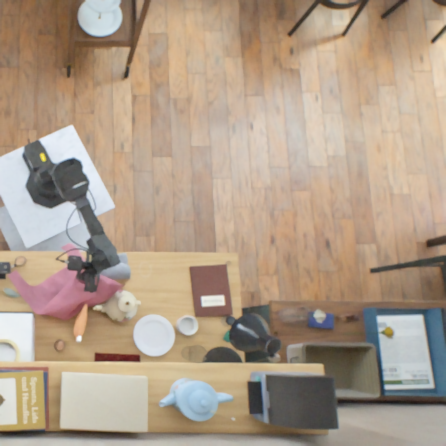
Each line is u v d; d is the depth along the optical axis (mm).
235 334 1147
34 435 916
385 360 1412
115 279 1489
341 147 2382
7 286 1500
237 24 2503
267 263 2282
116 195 2343
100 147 2387
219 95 2433
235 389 958
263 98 2430
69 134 1631
